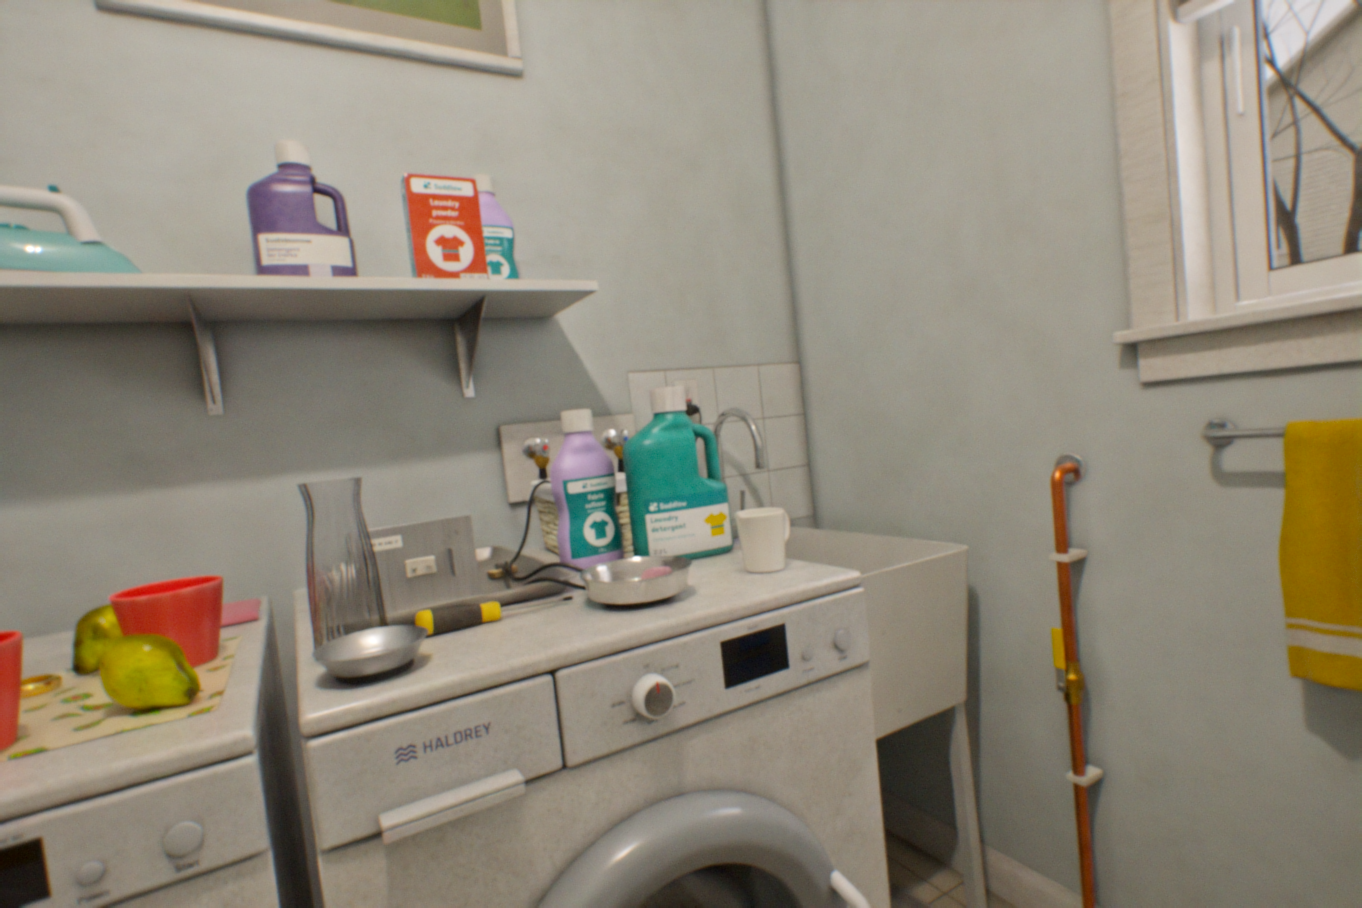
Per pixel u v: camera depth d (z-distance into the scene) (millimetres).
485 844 686
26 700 736
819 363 1929
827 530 1854
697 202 1836
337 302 1260
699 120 1841
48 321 1181
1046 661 1436
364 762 628
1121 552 1279
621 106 1729
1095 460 1300
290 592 1368
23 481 1176
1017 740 1518
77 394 1212
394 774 640
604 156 1706
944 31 1470
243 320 1328
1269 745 1112
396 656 678
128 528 1245
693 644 798
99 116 1230
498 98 1578
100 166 1230
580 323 1671
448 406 1519
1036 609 1442
